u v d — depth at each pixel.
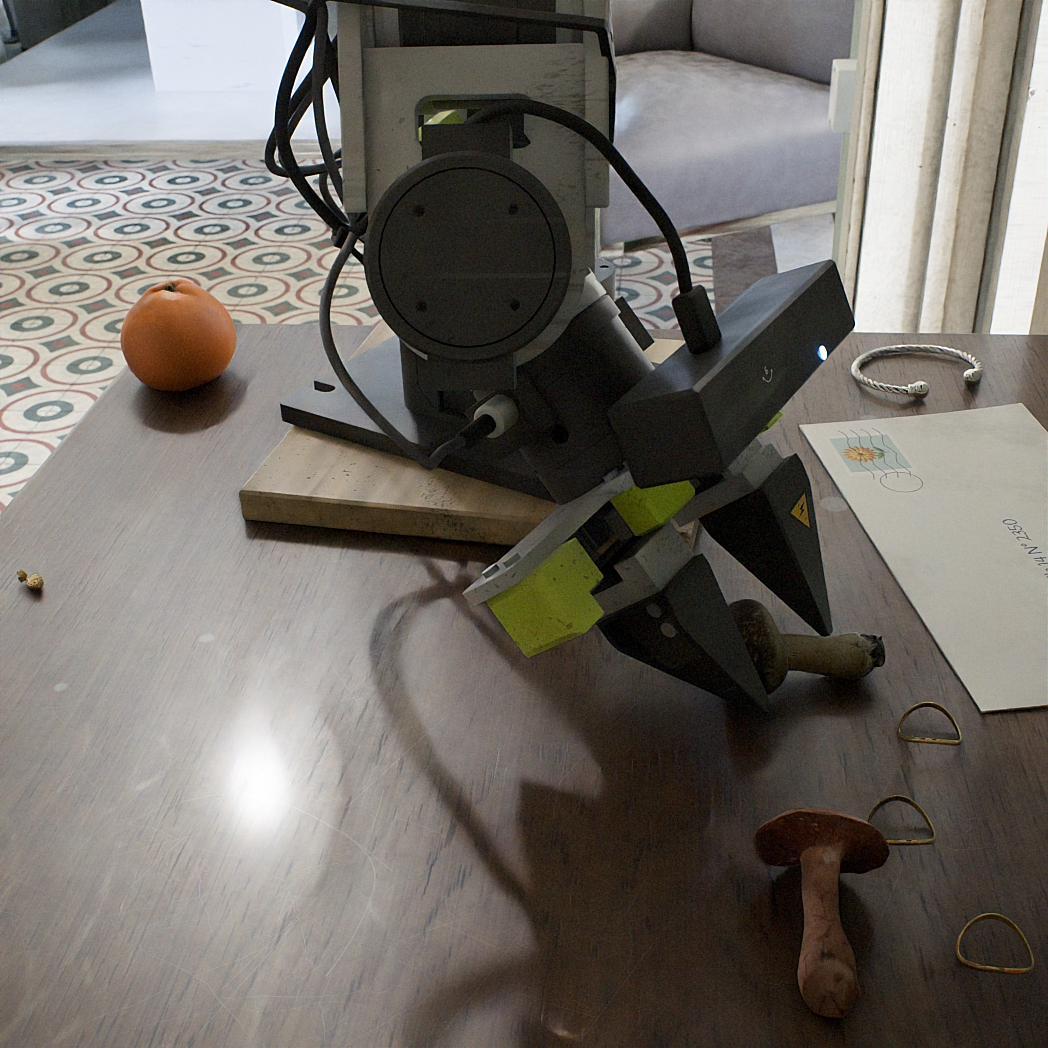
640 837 0.420
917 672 0.488
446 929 0.390
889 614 0.519
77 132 3.235
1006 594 0.526
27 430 2.393
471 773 0.447
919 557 0.550
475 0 0.423
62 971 0.381
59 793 0.444
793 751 0.453
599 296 0.450
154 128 3.248
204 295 0.698
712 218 2.320
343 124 0.407
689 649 0.440
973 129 1.619
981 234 1.682
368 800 0.438
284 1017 0.365
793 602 0.489
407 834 0.424
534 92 0.408
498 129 0.370
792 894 0.398
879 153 1.644
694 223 2.309
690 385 0.377
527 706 0.477
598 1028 0.360
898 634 0.508
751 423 0.396
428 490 0.580
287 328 0.778
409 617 0.526
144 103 3.464
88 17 4.501
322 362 0.736
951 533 0.565
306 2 0.405
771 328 0.416
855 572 0.545
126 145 3.174
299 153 3.154
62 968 0.382
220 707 0.481
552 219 0.369
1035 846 0.412
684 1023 0.360
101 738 0.468
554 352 0.438
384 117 0.410
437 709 0.477
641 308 2.803
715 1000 0.366
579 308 0.441
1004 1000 0.364
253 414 0.683
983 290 1.726
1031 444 0.629
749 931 0.387
